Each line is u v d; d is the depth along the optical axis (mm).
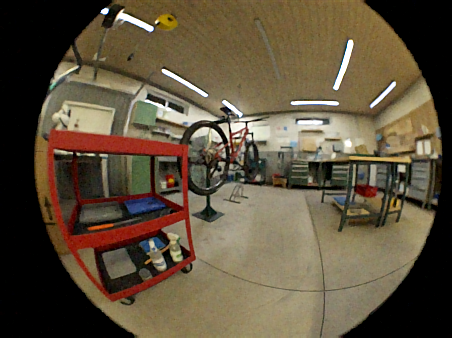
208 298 319
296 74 1864
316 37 794
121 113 1467
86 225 139
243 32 1015
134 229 277
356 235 646
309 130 3399
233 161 1469
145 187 1695
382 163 623
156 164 1920
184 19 636
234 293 376
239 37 1121
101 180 1158
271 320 161
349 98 2017
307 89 2308
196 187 936
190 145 3424
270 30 920
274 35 1006
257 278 500
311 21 537
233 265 633
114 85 1127
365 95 1536
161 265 365
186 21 683
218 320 172
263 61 1660
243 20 781
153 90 2076
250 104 3598
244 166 1550
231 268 600
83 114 626
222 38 1135
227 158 1376
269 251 788
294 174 3144
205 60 1637
